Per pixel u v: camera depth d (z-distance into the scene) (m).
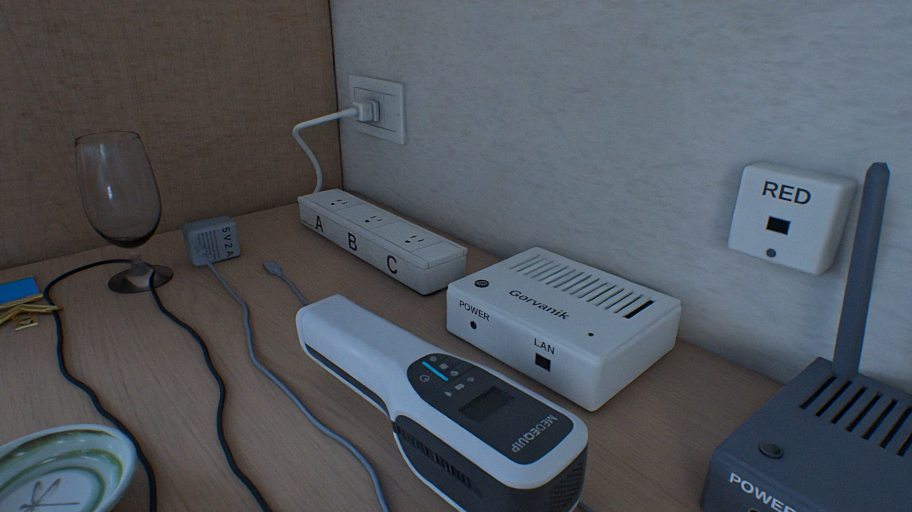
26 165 0.602
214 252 0.610
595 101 0.495
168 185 0.701
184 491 0.334
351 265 0.615
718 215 0.439
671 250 0.477
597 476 0.348
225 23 0.685
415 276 0.548
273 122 0.763
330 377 0.435
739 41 0.395
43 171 0.613
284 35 0.736
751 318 0.441
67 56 0.595
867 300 0.345
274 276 0.589
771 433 0.314
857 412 0.331
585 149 0.516
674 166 0.456
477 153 0.626
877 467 0.292
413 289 0.558
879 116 0.347
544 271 0.500
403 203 0.761
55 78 0.595
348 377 0.377
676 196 0.461
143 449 0.365
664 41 0.435
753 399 0.416
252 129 0.747
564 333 0.406
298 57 0.757
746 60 0.395
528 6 0.522
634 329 0.411
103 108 0.631
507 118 0.579
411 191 0.740
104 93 0.627
